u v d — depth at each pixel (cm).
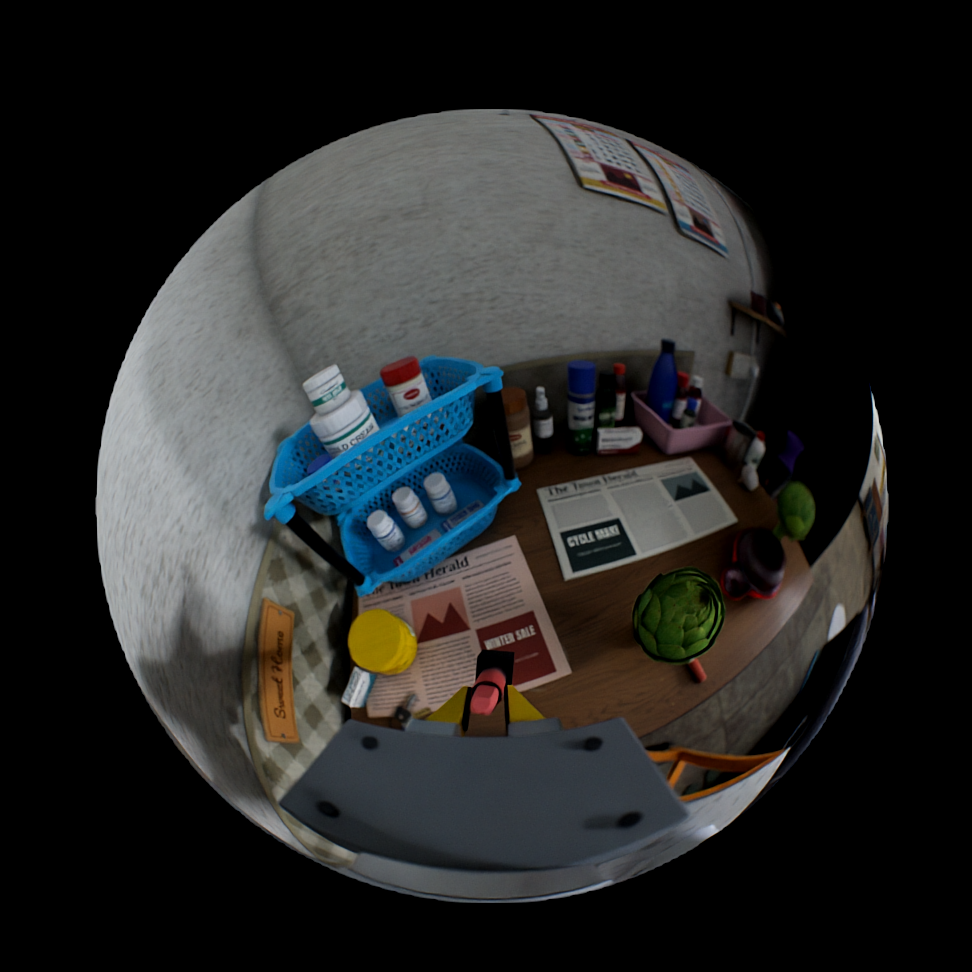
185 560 11.7
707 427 40.5
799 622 48.1
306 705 21.4
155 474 7.4
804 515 18.3
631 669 25.3
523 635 31.6
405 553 43.0
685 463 45.0
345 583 43.8
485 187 17.6
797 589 19.6
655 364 42.0
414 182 13.9
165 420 8.1
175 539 10.6
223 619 15.2
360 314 33.8
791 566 23.0
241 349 20.8
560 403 55.7
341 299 30.3
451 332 40.8
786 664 39.6
